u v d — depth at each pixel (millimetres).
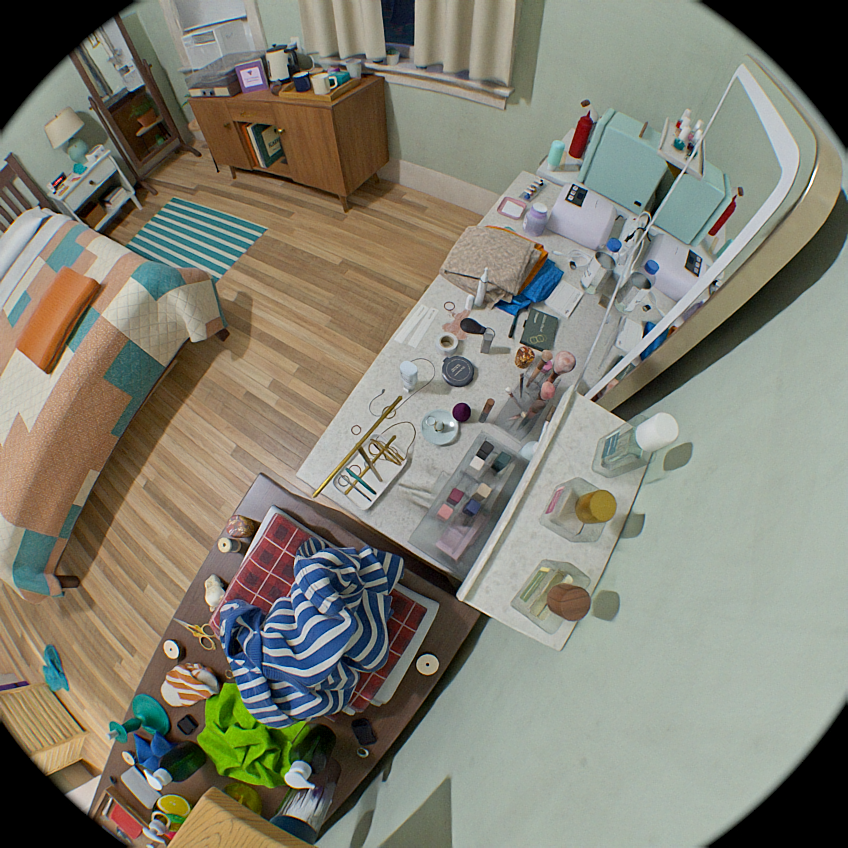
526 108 1241
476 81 1183
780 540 142
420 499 757
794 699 74
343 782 485
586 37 792
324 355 1691
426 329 872
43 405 998
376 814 378
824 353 149
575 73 969
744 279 209
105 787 406
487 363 846
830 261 149
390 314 1754
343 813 489
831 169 97
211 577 584
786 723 69
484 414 749
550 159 1023
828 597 88
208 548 1429
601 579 338
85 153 1472
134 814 378
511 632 479
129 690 1194
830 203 109
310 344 1710
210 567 608
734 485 211
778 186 155
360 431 797
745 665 117
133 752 461
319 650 404
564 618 240
